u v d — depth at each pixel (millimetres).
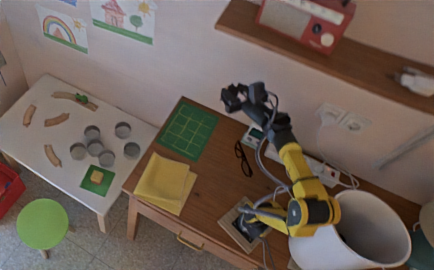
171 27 1129
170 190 1082
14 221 1816
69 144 1591
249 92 862
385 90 655
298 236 646
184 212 1038
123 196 1902
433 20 642
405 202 1005
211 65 1145
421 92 639
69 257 1681
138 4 1139
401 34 694
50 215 1560
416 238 852
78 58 1611
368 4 693
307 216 593
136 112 1658
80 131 1637
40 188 1948
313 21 694
